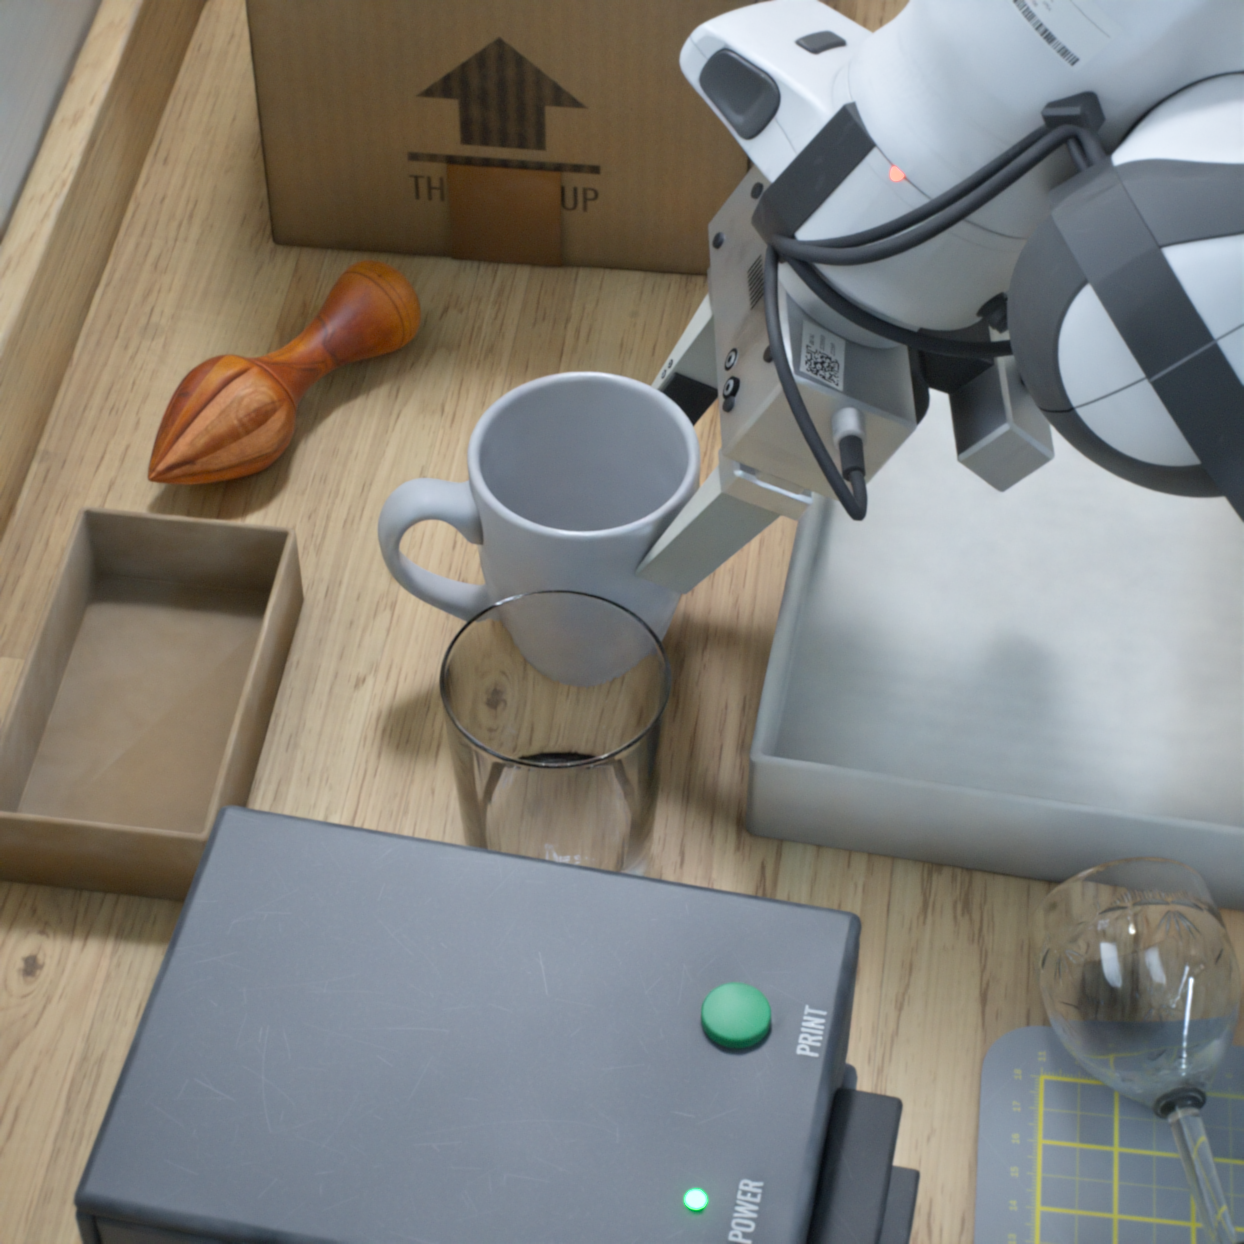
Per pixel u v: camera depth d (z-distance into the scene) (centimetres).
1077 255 81.3
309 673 111.7
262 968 83.8
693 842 106.4
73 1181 97.2
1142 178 81.2
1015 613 113.2
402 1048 82.0
